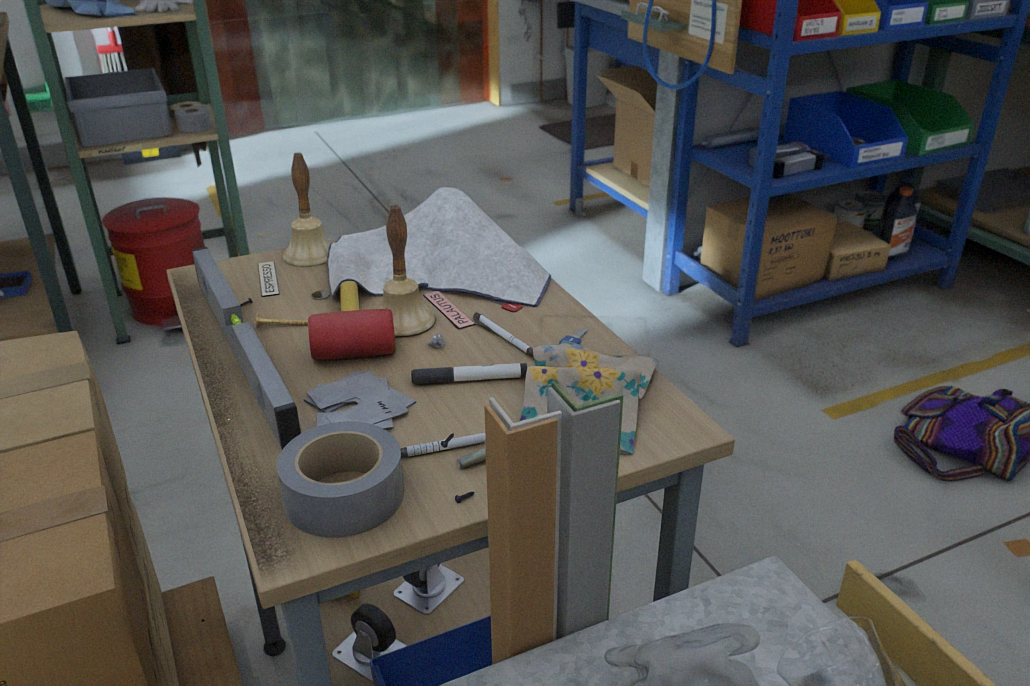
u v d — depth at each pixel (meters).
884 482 2.091
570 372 0.955
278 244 3.307
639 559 1.879
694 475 0.956
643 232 3.378
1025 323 2.746
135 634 0.937
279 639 1.659
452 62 5.816
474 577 1.512
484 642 1.297
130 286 2.715
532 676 0.765
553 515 0.745
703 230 2.916
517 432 0.682
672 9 2.508
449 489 0.858
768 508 2.015
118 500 1.172
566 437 0.721
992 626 1.715
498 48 4.742
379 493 0.799
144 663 0.954
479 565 1.536
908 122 2.614
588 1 3.037
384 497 0.807
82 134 2.401
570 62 4.812
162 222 2.638
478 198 3.698
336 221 3.495
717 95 2.685
